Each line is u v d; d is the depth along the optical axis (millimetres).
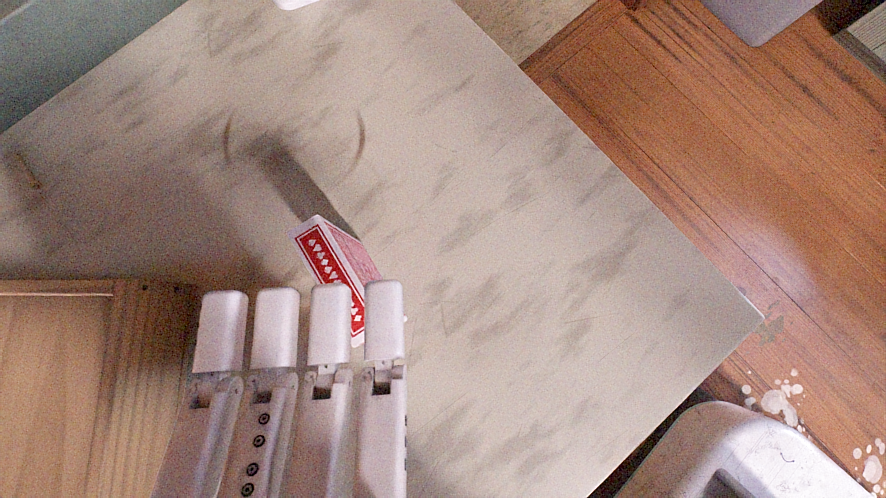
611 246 289
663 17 1323
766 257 1189
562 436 268
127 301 225
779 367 1136
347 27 320
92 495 207
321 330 142
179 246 291
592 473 264
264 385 137
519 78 311
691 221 1208
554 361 276
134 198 297
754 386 1128
